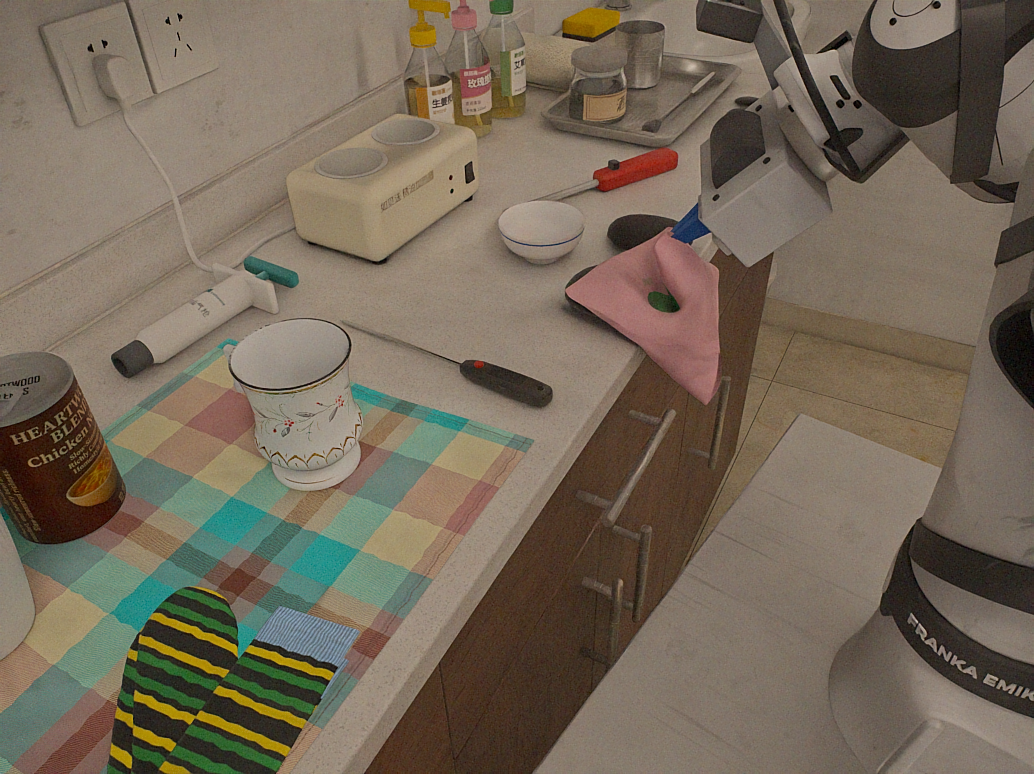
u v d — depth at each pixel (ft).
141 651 1.644
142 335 2.354
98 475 1.868
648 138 3.486
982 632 1.387
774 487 2.324
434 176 2.885
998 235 5.967
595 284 2.394
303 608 1.730
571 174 3.336
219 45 2.809
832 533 2.188
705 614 2.004
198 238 2.893
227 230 3.003
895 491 2.298
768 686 1.851
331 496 1.979
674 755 1.736
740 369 4.786
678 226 2.390
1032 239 1.170
